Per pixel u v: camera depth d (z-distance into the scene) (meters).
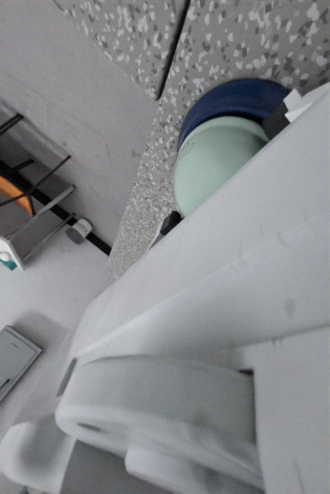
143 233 0.251
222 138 0.101
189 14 0.106
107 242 2.562
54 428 0.059
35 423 0.059
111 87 1.203
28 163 2.124
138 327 0.069
